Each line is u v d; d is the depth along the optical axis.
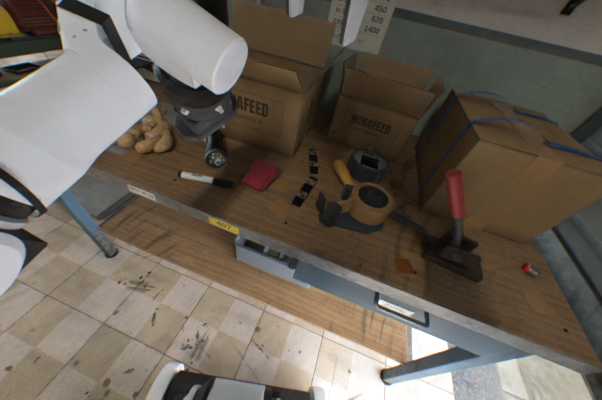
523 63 0.712
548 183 0.472
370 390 0.947
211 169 0.598
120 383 0.842
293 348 1.009
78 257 1.136
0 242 0.126
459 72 0.778
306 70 0.745
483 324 0.422
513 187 0.500
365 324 0.927
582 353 0.409
